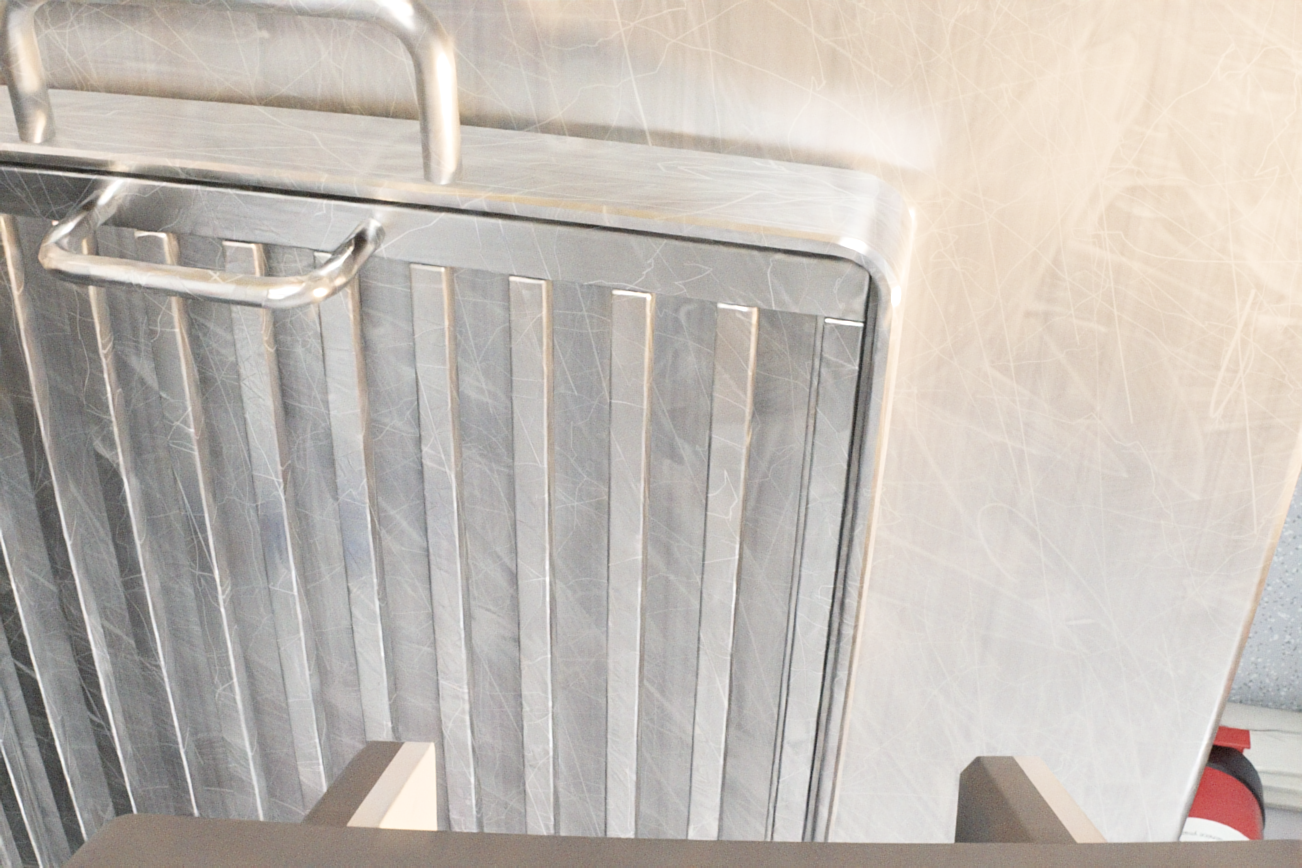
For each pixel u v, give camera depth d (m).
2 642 0.442
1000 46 0.289
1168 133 0.290
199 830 0.110
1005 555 0.351
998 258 0.312
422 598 0.393
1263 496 0.328
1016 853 0.110
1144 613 0.351
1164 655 0.356
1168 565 0.343
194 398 0.340
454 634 0.358
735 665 0.382
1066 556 0.348
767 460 0.348
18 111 0.303
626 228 0.295
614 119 0.315
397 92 0.322
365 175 0.295
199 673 0.428
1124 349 0.317
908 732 0.386
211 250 0.350
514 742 0.414
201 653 0.423
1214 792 1.175
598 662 0.392
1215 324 0.309
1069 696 0.369
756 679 0.383
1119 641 0.357
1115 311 0.313
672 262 0.294
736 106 0.307
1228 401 0.318
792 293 0.292
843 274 0.287
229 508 0.391
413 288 0.309
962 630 0.365
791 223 0.283
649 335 0.304
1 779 0.432
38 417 0.351
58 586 0.381
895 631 0.370
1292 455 0.321
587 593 0.380
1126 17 0.280
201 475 0.349
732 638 0.341
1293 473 0.324
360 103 0.325
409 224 0.302
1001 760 0.171
